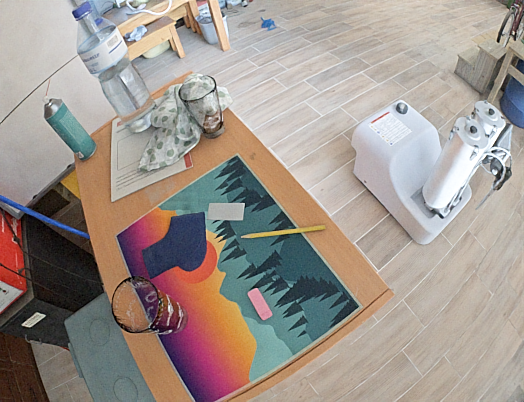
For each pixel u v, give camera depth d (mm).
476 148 764
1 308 750
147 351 429
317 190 1612
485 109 843
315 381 1131
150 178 606
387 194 1382
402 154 1246
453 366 1012
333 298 434
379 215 1481
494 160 1124
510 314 1041
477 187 1445
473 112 871
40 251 1020
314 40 2382
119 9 1950
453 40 2252
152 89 2371
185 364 412
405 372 1065
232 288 467
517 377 842
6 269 734
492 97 1635
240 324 436
